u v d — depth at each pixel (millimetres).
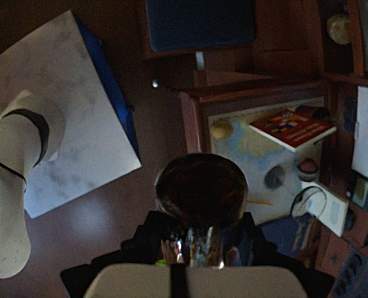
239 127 575
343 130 649
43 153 396
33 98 448
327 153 694
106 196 1404
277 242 720
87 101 515
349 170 645
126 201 1450
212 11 794
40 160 399
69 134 524
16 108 387
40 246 1373
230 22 825
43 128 391
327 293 88
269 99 576
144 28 868
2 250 185
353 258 619
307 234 796
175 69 1299
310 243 823
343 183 679
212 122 553
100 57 976
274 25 753
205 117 545
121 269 100
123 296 80
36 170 522
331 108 646
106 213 1437
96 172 569
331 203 558
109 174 580
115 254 129
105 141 554
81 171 557
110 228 1476
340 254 698
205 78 1287
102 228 1461
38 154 371
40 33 434
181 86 1336
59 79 481
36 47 441
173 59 1279
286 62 753
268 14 764
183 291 83
